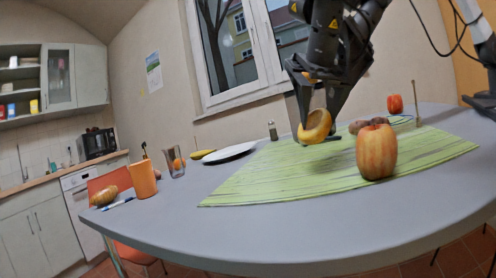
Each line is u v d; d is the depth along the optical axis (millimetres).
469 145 173
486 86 504
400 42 1051
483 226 425
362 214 197
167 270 1271
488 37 167
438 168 189
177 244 251
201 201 406
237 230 259
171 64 1830
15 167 898
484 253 310
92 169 1490
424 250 115
